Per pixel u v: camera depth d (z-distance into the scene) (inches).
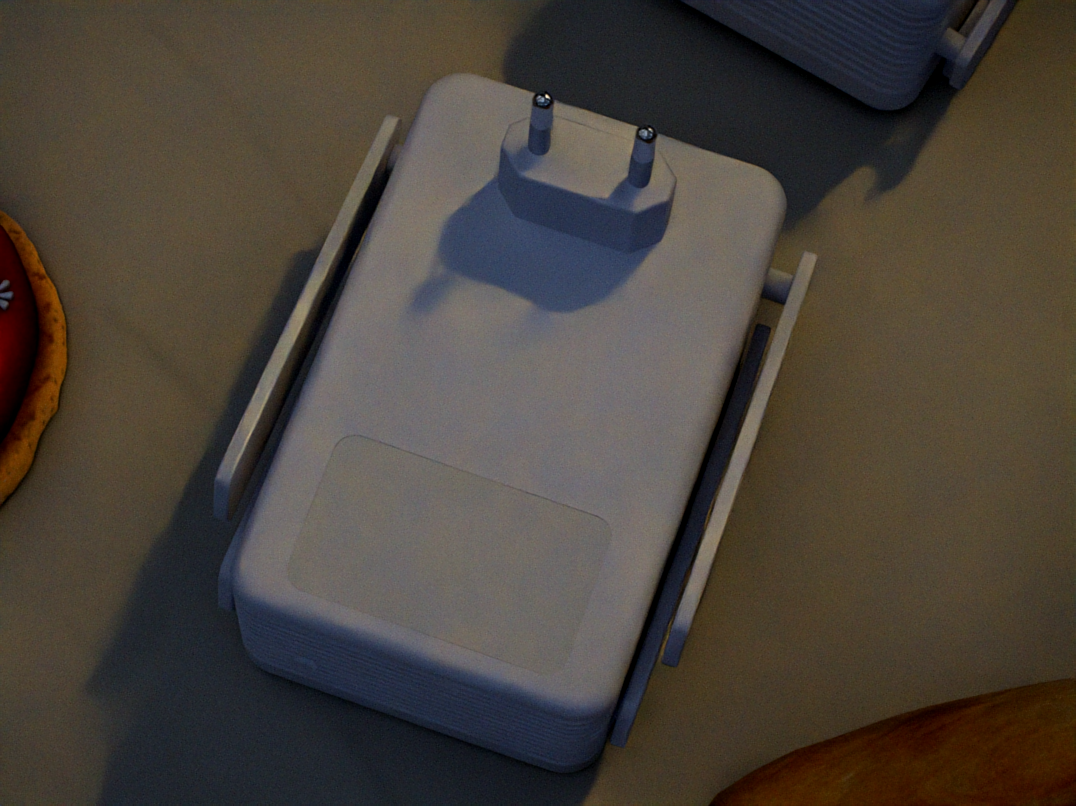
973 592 21.32
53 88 22.74
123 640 20.82
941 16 21.64
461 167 20.50
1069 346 22.23
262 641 19.93
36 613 20.87
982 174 22.84
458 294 20.11
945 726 19.48
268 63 22.94
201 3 23.15
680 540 20.41
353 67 22.96
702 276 20.24
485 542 19.41
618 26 23.25
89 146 22.54
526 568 19.35
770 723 20.80
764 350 22.08
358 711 20.69
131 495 21.30
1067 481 21.74
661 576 20.08
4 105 22.66
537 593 19.28
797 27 22.44
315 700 20.70
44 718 20.53
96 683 20.67
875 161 22.84
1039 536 21.53
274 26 23.09
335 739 20.59
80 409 21.58
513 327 20.03
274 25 23.09
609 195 19.71
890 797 19.15
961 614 21.24
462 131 20.61
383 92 22.87
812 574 21.31
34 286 21.64
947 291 22.38
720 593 21.21
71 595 20.94
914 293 22.35
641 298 20.15
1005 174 22.85
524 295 20.13
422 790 20.46
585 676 19.06
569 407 19.81
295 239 22.28
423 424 19.72
